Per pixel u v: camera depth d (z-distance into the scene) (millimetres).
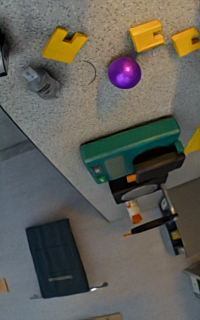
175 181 943
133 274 1309
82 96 307
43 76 226
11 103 273
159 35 228
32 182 1681
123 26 210
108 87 304
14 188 1687
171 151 464
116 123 397
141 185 634
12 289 1369
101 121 378
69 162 485
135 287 1271
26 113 302
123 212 1242
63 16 180
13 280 1398
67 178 562
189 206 984
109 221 1402
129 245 1391
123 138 408
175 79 321
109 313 1219
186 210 979
